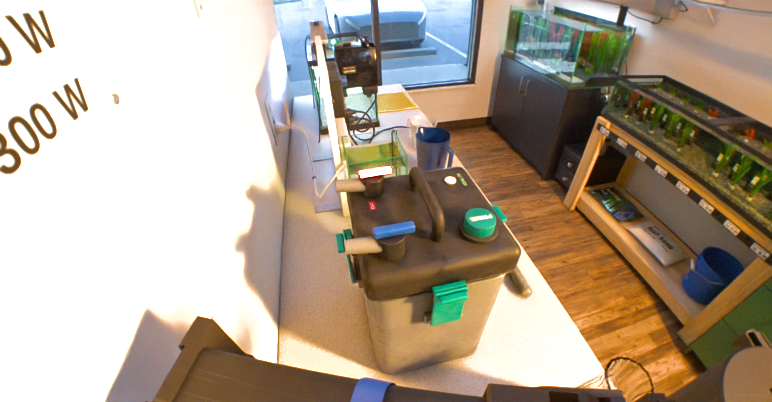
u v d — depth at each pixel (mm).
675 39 1534
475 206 437
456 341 511
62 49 172
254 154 700
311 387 169
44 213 157
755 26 1117
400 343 470
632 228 1782
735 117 1189
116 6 240
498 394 150
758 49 1128
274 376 175
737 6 1163
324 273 748
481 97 3025
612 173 2162
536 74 2233
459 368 561
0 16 128
